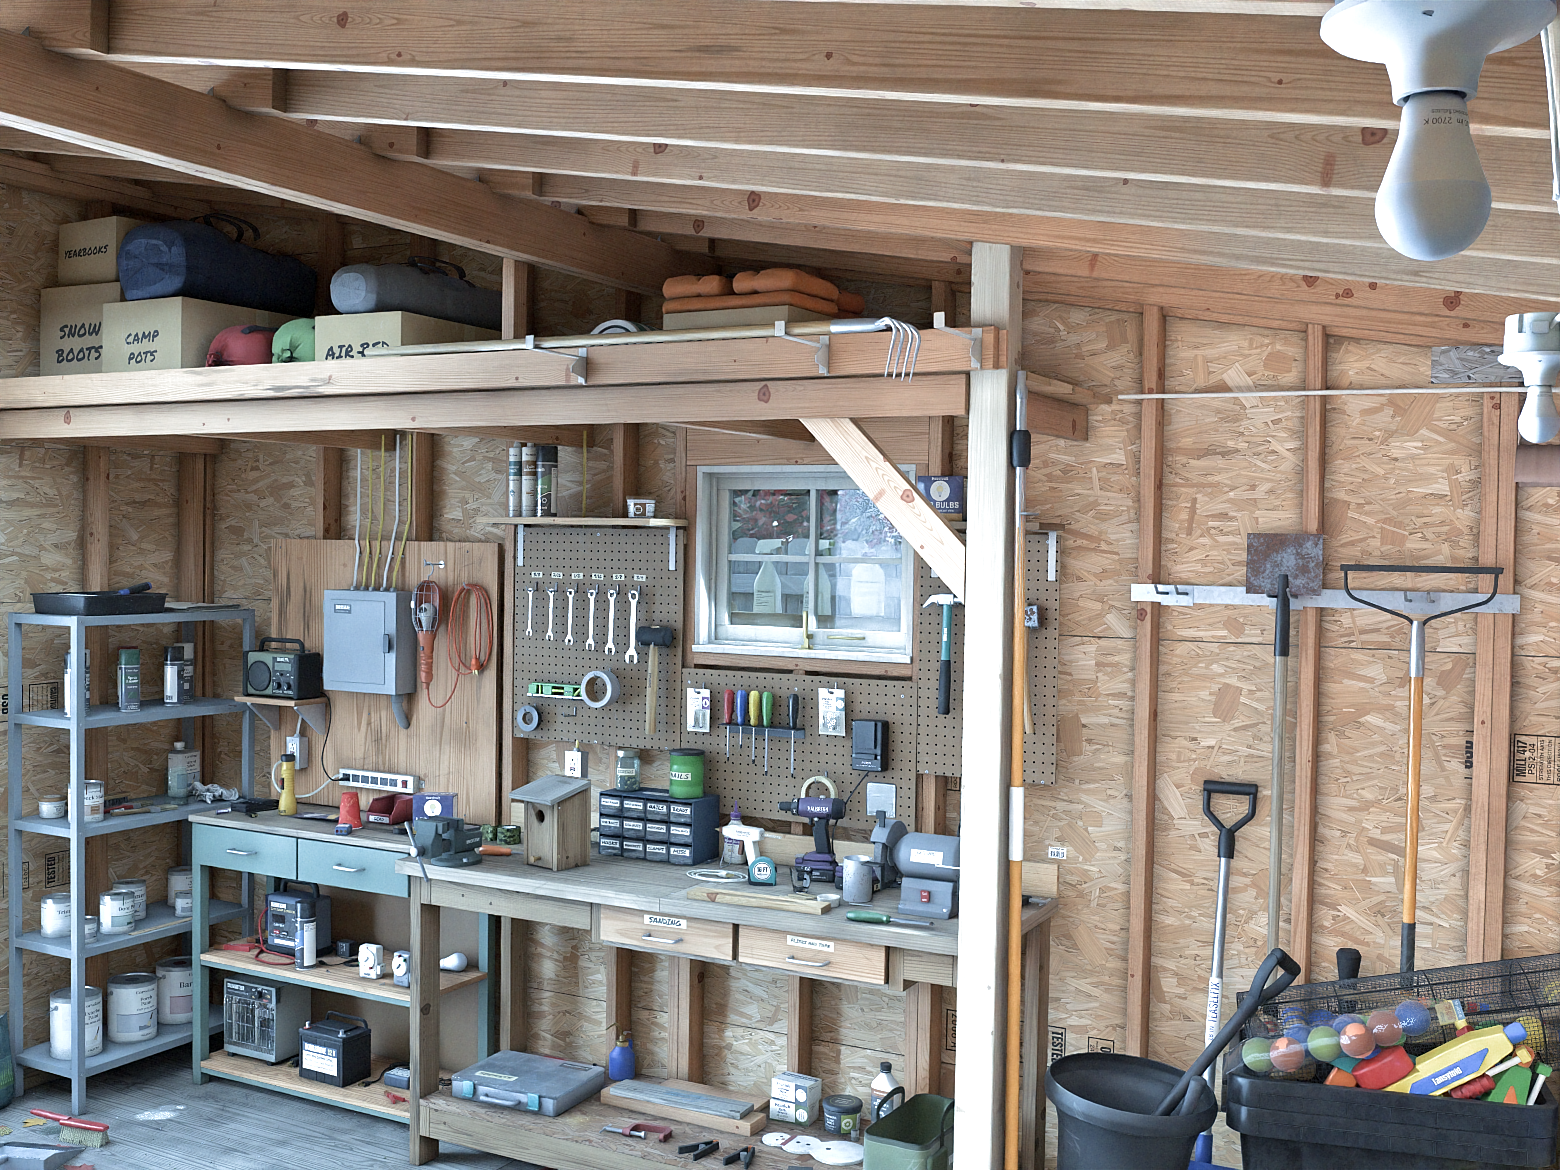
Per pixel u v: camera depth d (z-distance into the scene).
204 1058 5.157
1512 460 3.622
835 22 1.987
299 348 4.389
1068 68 1.847
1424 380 3.791
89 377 4.612
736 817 4.517
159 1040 5.162
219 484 5.688
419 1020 4.511
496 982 5.136
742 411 3.632
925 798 4.323
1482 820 3.665
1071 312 4.199
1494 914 3.655
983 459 3.376
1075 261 3.513
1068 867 4.229
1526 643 3.695
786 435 4.309
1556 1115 3.155
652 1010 4.856
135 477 5.493
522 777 5.033
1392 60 0.846
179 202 5.517
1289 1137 3.270
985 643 3.380
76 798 4.820
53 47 2.622
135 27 2.583
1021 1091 4.300
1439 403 3.776
